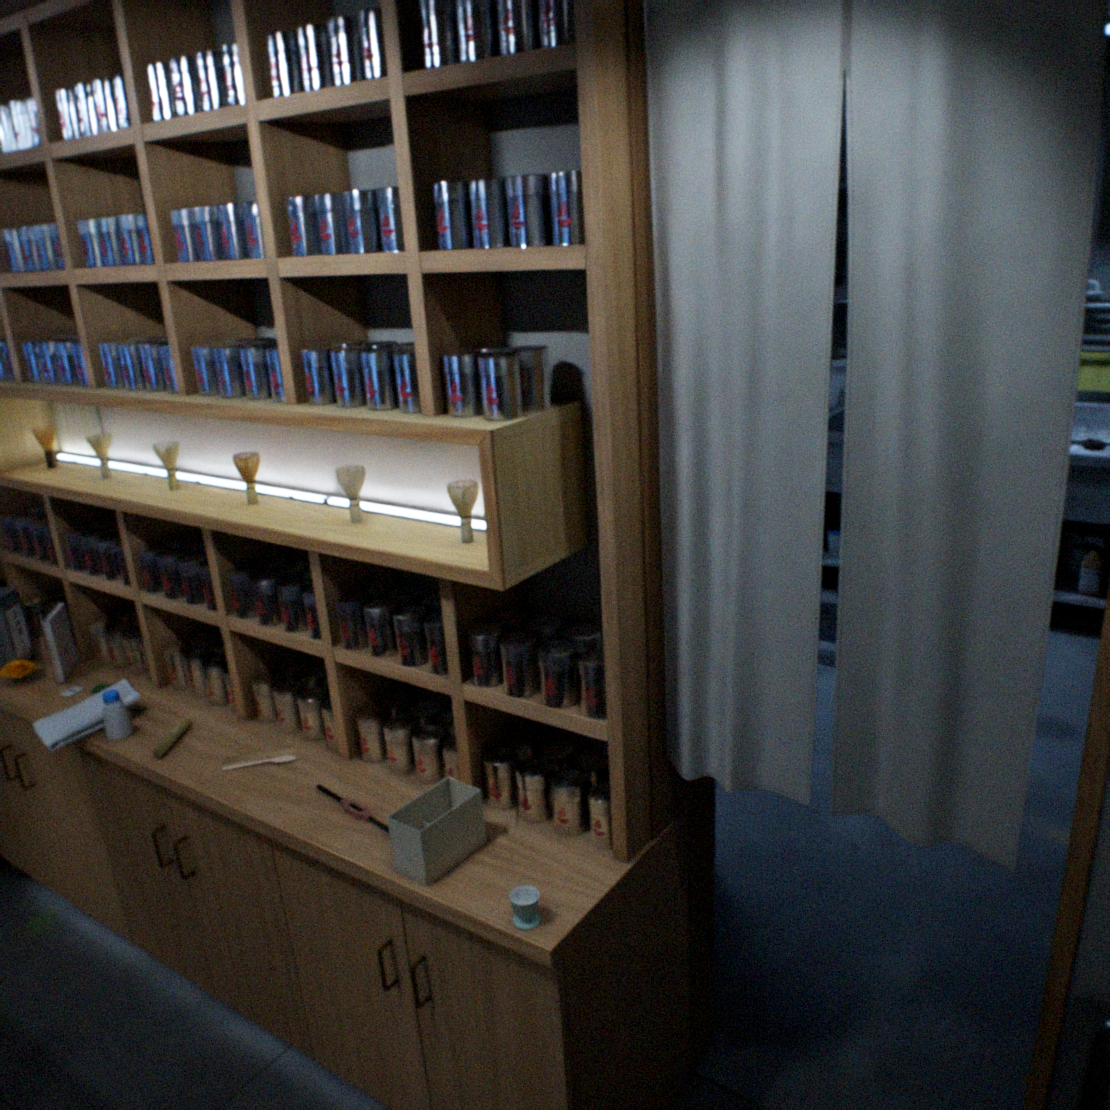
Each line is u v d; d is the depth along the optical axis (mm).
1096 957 1400
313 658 2446
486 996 1714
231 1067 2239
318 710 2203
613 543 1541
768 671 1604
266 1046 2296
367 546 1815
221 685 2399
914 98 1203
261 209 1758
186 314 2033
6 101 2306
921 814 1494
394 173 1824
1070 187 1136
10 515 2785
